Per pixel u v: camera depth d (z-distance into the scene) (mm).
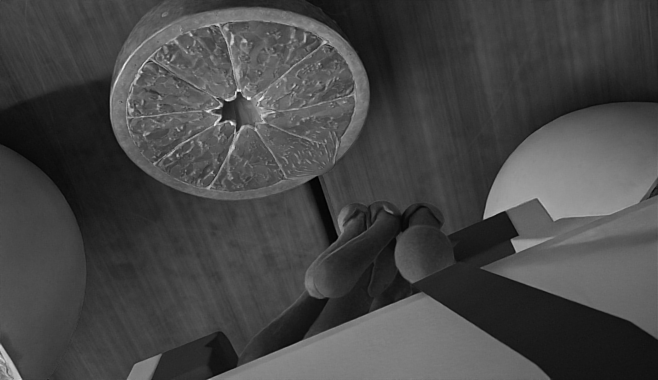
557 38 290
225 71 258
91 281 333
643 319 92
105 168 308
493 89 299
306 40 256
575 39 290
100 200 315
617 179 255
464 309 94
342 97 271
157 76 255
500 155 312
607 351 63
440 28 286
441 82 296
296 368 114
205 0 248
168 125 266
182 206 317
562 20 287
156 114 263
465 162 313
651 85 301
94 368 356
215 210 319
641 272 101
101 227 321
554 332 71
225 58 255
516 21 286
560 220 152
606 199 254
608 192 255
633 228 111
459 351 101
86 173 309
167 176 279
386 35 287
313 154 283
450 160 313
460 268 119
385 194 319
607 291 100
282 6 250
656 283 97
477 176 317
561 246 115
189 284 336
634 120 267
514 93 300
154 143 270
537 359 66
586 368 62
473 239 161
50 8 277
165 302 340
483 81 297
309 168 286
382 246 179
